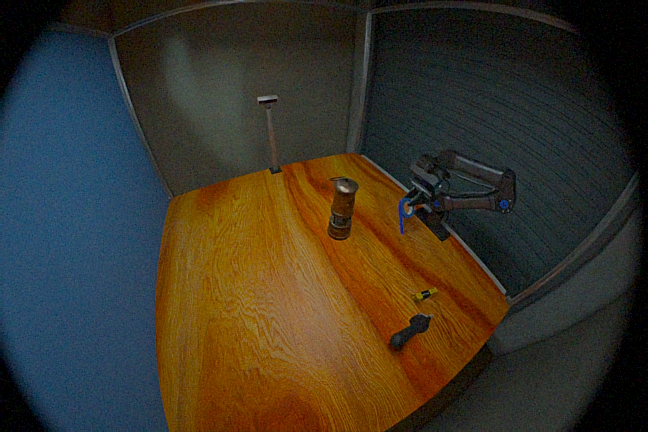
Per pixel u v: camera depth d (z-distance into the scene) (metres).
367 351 0.413
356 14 1.119
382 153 1.652
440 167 0.584
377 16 0.924
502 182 0.373
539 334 0.539
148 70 0.907
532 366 0.423
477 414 0.457
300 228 0.707
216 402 0.313
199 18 0.797
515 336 0.712
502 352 0.797
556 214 0.451
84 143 0.263
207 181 1.891
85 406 0.091
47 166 0.148
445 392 0.791
